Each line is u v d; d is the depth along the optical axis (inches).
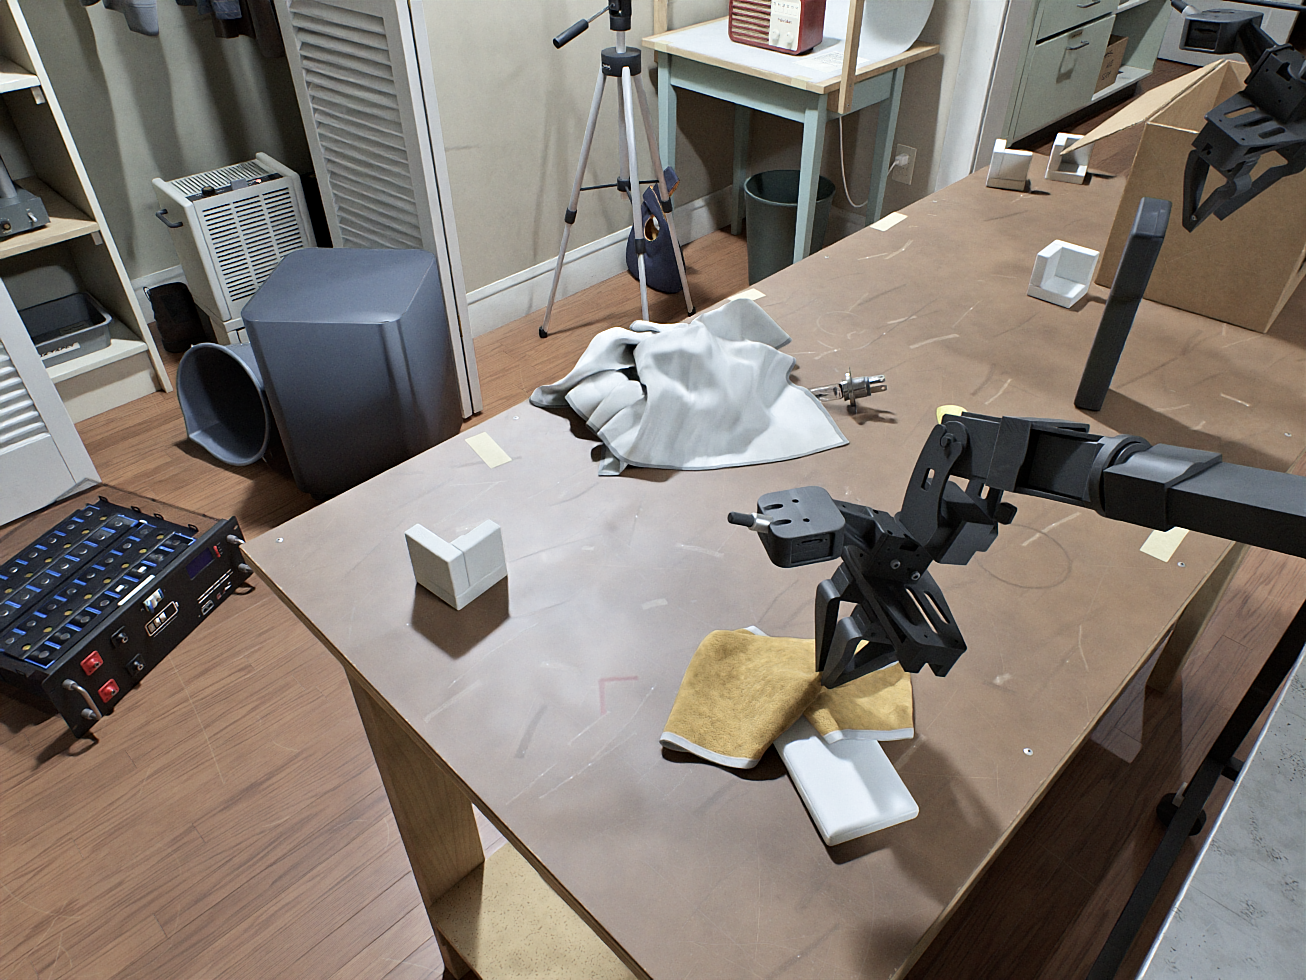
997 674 28.81
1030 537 33.62
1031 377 41.79
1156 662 69.30
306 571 32.47
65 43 96.23
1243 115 29.61
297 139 117.83
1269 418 39.25
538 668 29.09
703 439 37.50
